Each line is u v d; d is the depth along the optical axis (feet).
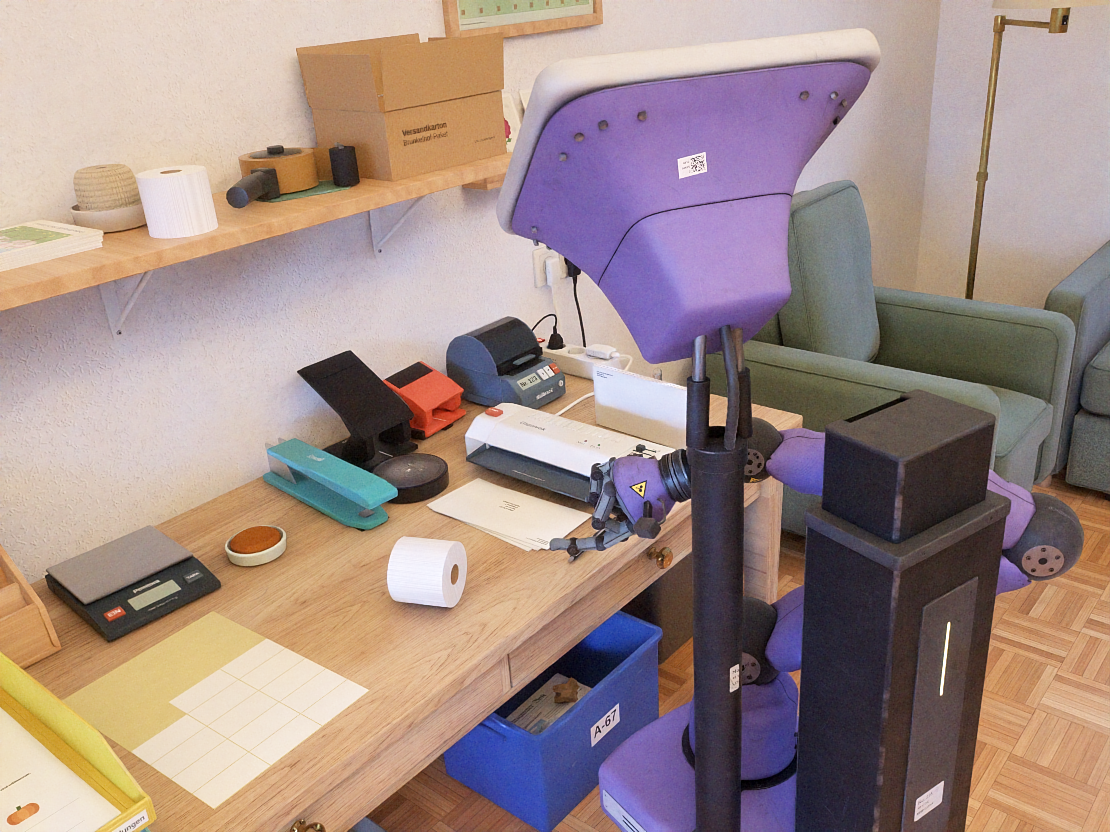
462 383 6.186
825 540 3.237
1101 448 8.997
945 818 3.704
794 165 2.911
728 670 3.461
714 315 2.855
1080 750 6.548
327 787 3.419
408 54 4.787
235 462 5.414
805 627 3.447
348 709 3.682
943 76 11.525
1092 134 10.778
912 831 3.586
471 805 6.443
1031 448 7.873
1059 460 9.349
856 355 8.487
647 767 4.394
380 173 4.978
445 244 6.249
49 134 4.325
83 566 4.508
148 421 4.971
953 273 12.264
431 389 5.837
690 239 2.820
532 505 4.958
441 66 4.965
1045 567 3.617
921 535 3.093
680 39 7.666
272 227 4.321
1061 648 7.479
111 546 4.654
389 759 3.821
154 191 4.041
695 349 3.014
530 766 5.999
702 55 2.646
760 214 2.886
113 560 4.538
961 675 3.428
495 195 6.494
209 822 3.232
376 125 4.870
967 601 3.291
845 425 3.155
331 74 4.920
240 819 3.234
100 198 4.233
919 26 10.971
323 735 3.565
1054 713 6.868
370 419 5.376
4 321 4.352
